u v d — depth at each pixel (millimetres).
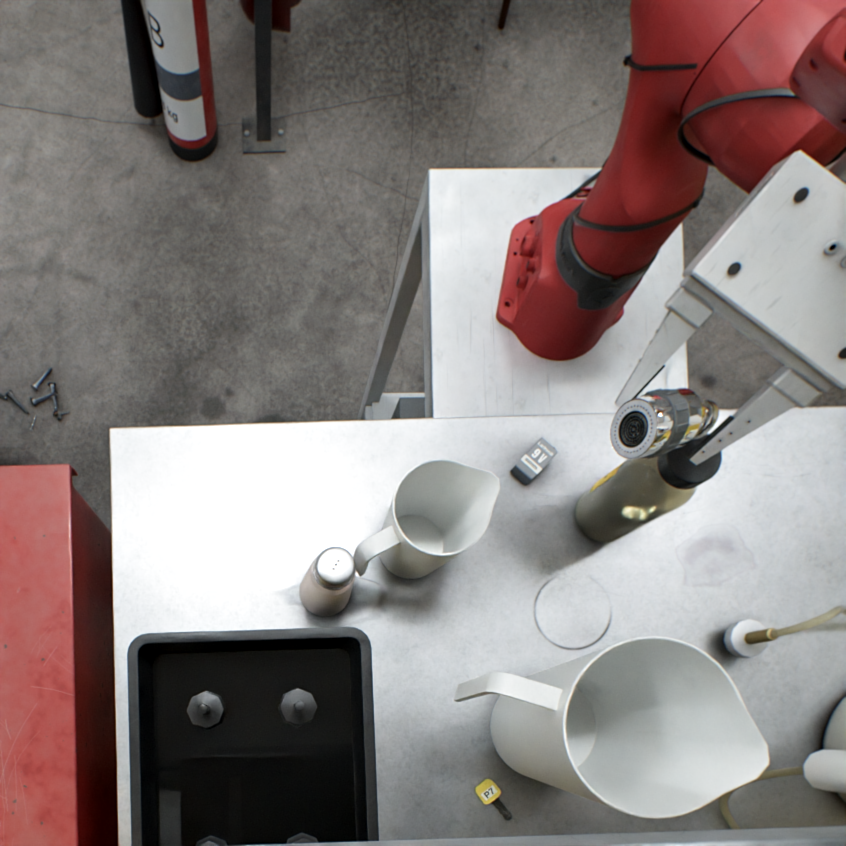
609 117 1591
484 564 636
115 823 778
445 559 541
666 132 579
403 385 1562
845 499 639
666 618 634
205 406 1559
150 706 612
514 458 640
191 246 1575
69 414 1557
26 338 1564
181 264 1573
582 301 743
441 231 848
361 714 578
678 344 368
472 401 839
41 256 1573
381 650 632
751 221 316
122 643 632
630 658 511
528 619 634
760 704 631
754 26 472
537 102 1592
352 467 639
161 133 1586
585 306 749
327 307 1570
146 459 639
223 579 634
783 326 333
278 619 633
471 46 1597
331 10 1600
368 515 637
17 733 618
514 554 636
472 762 628
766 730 630
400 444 640
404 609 634
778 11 463
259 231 1577
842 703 619
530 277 793
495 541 637
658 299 845
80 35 1596
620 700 578
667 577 636
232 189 1581
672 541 637
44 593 623
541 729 489
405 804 626
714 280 334
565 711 447
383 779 627
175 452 639
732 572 636
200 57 1352
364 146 1586
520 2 1602
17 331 1565
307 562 635
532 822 626
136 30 1347
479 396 839
